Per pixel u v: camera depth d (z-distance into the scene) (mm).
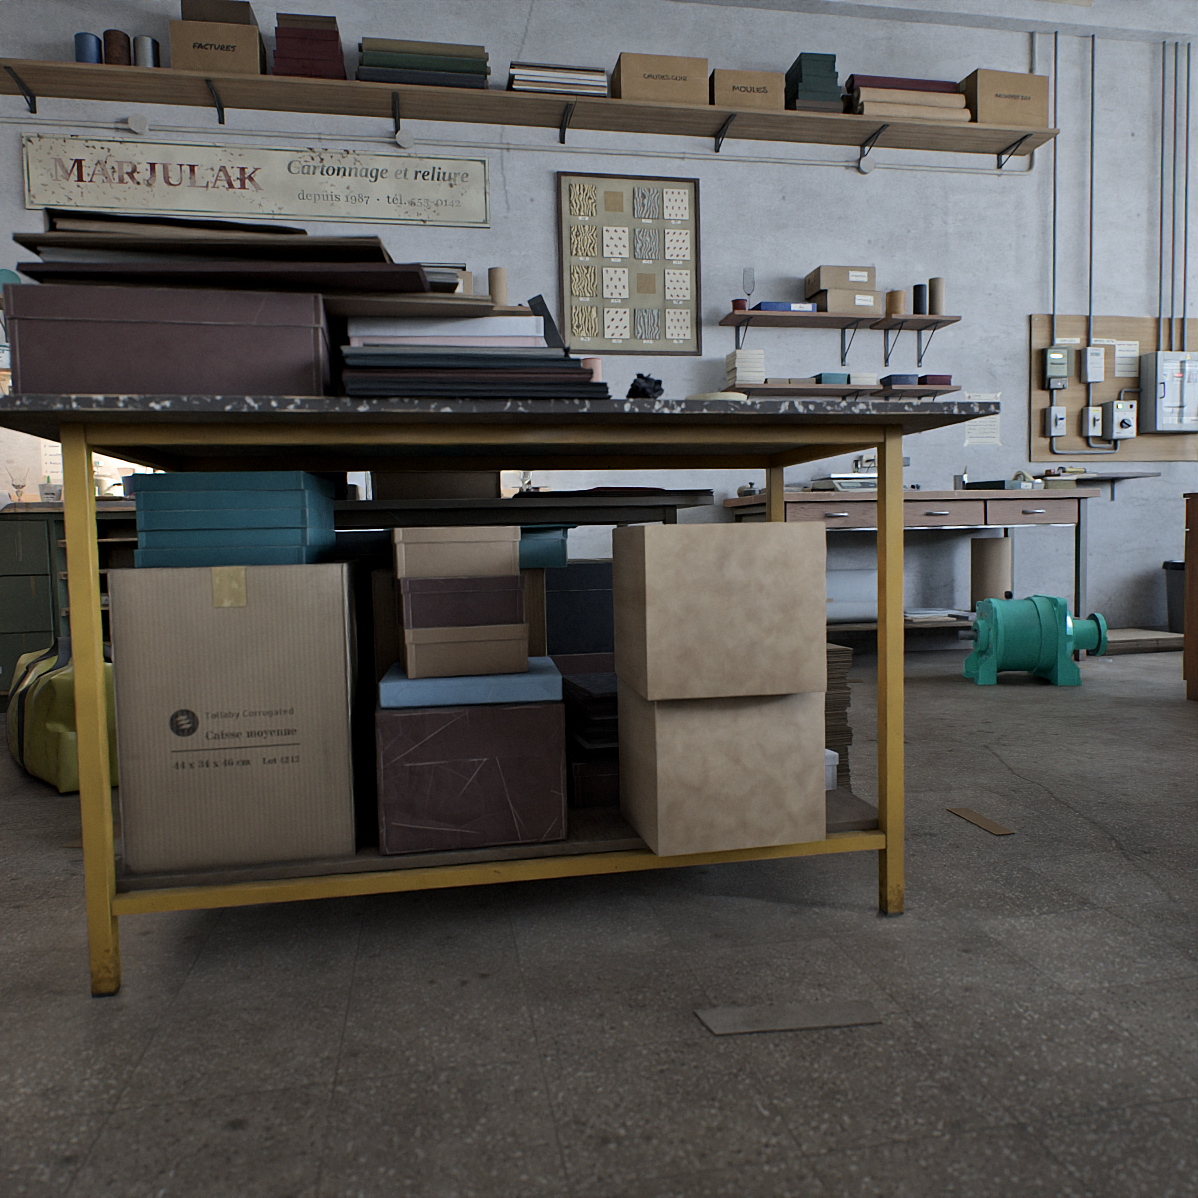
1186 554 3536
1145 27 5142
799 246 4968
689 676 1401
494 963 1450
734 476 4971
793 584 1417
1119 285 5333
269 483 1491
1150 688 3824
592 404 1330
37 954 1518
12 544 3741
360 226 4550
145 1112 1085
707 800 1456
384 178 4541
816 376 4867
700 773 1451
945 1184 936
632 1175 959
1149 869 1790
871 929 1545
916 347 5123
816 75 4665
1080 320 5279
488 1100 1094
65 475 1318
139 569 1397
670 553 1386
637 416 1385
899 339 5102
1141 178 5322
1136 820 2093
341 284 1317
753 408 1381
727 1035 1225
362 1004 1329
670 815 1444
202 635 1420
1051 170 5215
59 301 1237
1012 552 5200
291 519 1499
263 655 1440
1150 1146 987
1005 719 3254
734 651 1409
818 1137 1013
